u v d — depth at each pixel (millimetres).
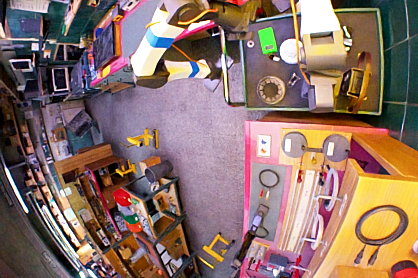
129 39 986
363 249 188
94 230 3135
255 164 688
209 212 2226
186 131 2005
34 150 3162
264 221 744
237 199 1872
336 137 432
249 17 291
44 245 2394
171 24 257
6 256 900
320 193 543
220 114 1674
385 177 165
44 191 3262
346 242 214
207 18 290
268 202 702
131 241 2089
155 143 2364
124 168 3418
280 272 767
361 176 186
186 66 512
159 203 2453
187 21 261
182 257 2827
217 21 306
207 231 2409
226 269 2521
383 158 224
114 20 989
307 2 170
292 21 486
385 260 168
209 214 2240
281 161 605
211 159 1912
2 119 2175
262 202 720
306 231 613
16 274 893
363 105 437
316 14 171
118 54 1100
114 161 3190
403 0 184
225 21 305
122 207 1890
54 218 3531
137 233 2094
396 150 244
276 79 577
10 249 1251
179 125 2043
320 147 506
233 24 317
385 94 374
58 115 3788
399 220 151
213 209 2158
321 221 317
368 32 346
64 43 1349
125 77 1753
